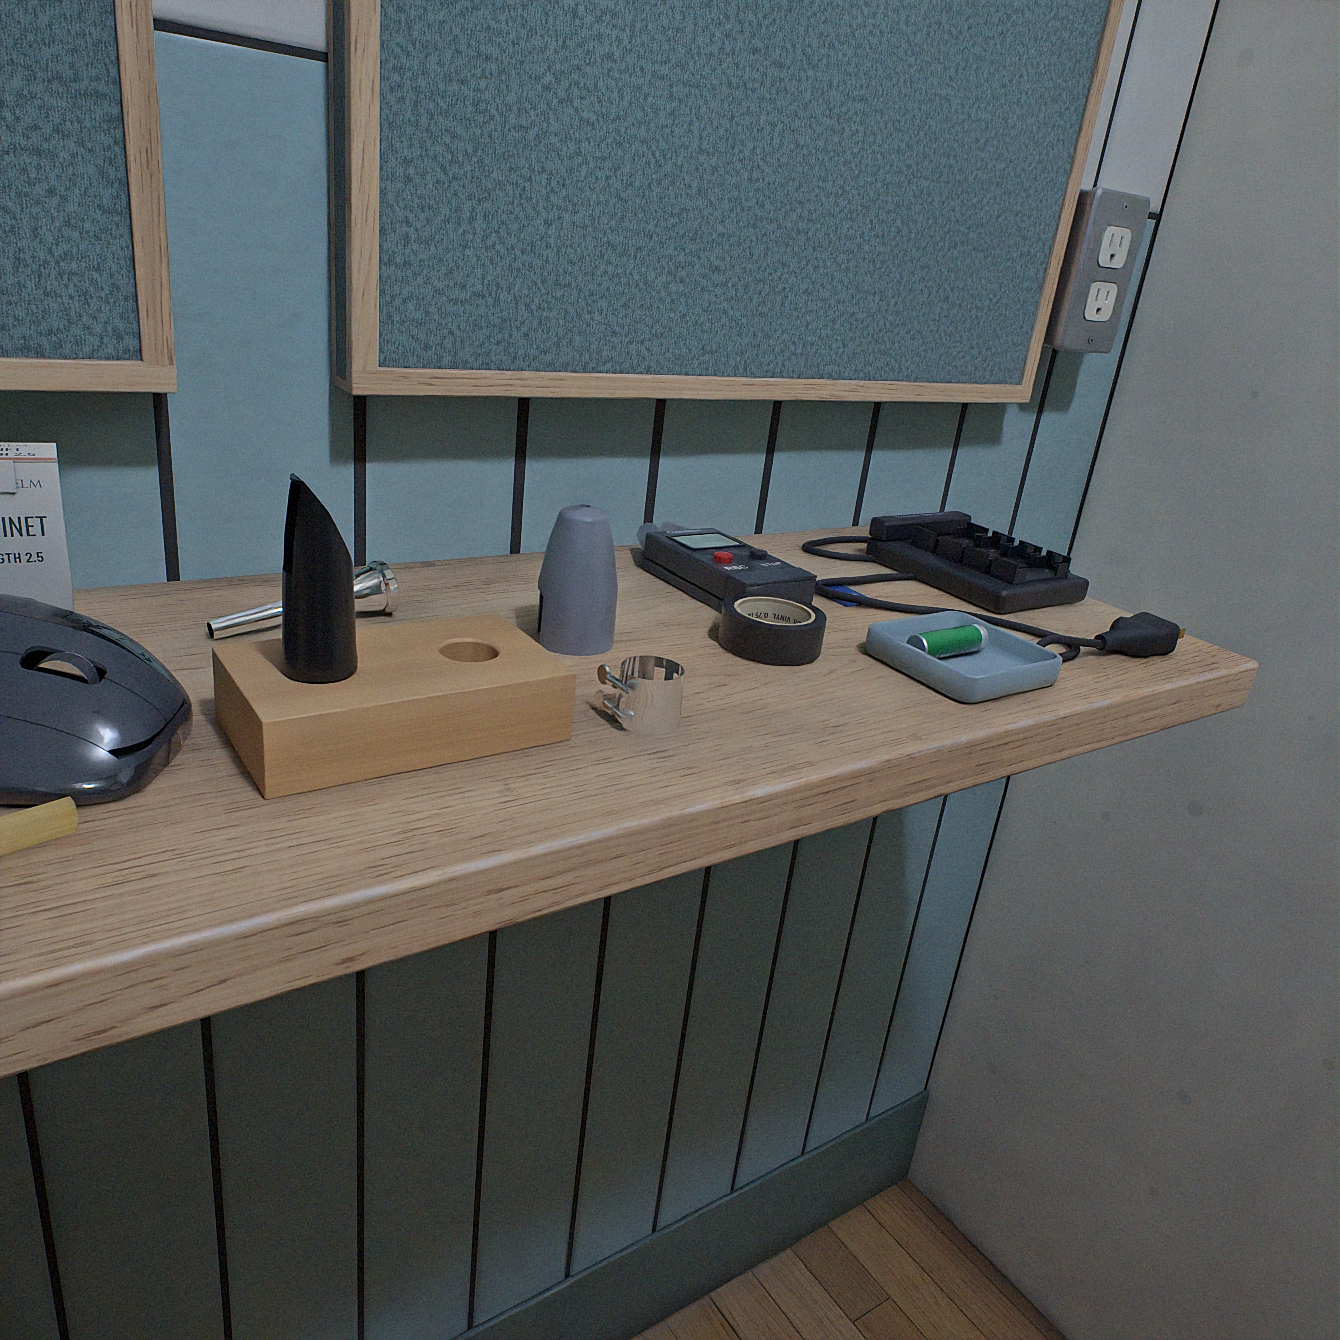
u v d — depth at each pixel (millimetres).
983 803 1081
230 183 489
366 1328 846
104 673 422
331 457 564
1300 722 845
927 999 1171
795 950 988
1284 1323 924
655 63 552
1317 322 796
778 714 472
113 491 510
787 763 428
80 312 449
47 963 275
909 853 1037
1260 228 820
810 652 530
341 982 700
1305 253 797
